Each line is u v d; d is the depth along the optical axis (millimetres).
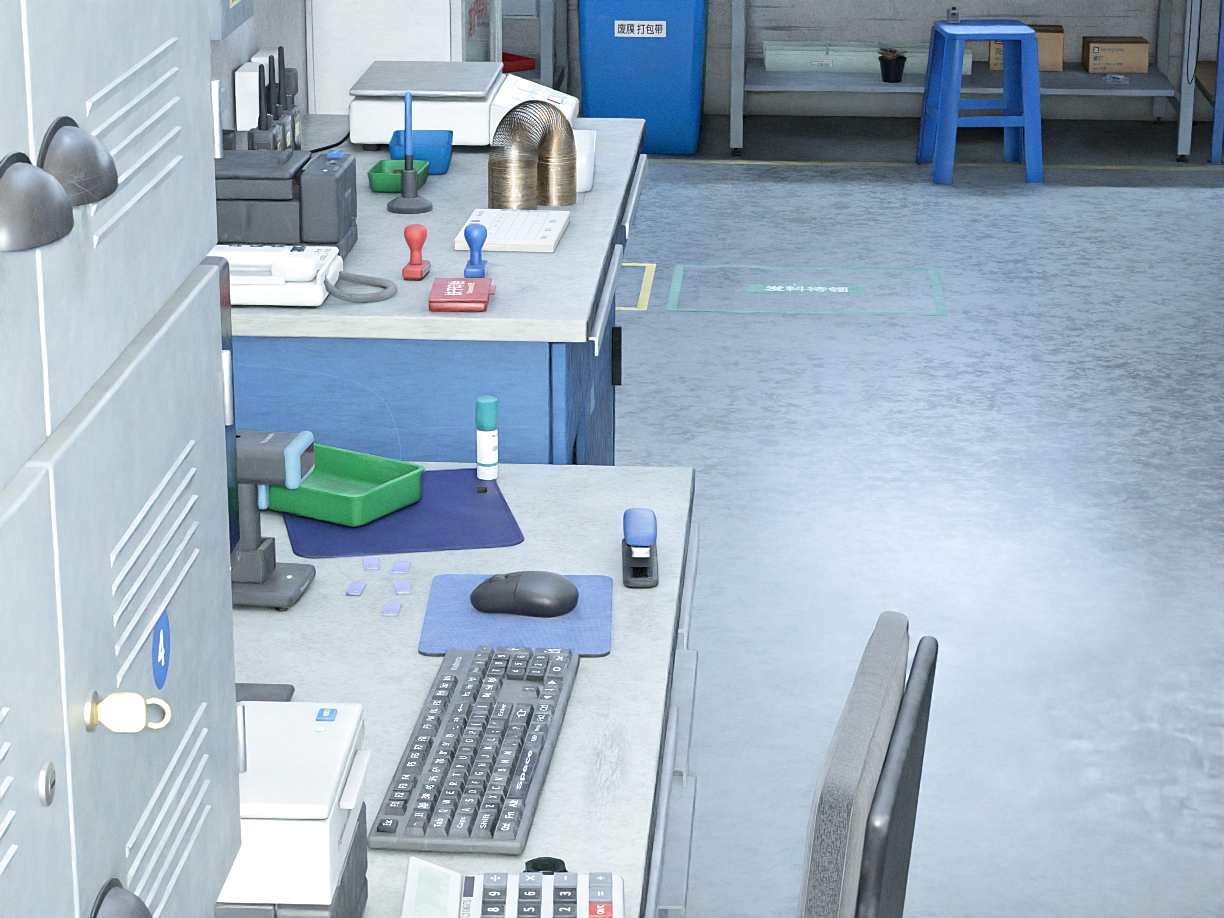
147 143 1650
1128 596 5155
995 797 4310
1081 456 5969
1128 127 9491
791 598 5141
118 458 1594
